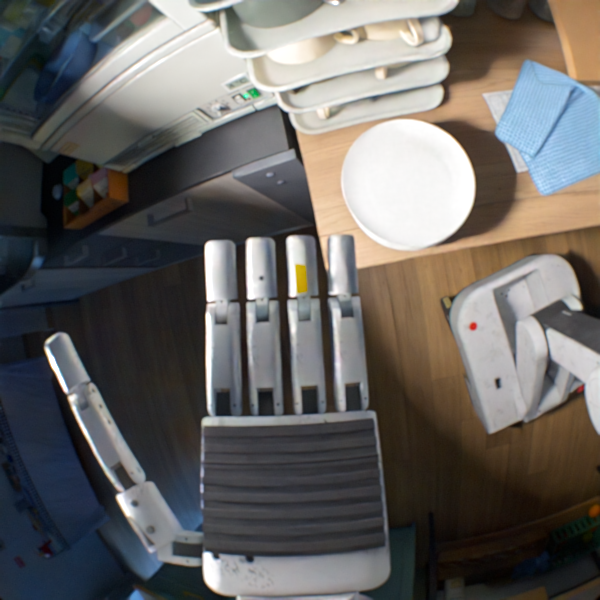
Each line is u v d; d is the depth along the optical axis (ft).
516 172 1.438
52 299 5.483
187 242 3.862
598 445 3.328
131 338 6.013
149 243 3.400
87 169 2.138
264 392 0.458
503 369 2.904
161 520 0.333
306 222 4.197
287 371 4.996
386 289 4.445
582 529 2.437
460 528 4.241
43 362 6.954
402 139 1.354
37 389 6.535
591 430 3.406
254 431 0.389
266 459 0.372
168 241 3.563
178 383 5.705
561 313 2.035
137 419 6.219
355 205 1.439
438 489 4.361
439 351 4.270
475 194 1.537
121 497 0.341
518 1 1.002
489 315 2.928
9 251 2.872
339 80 1.424
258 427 0.397
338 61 1.149
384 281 4.445
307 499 0.338
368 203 1.434
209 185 2.164
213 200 2.521
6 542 4.135
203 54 1.155
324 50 1.130
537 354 2.126
